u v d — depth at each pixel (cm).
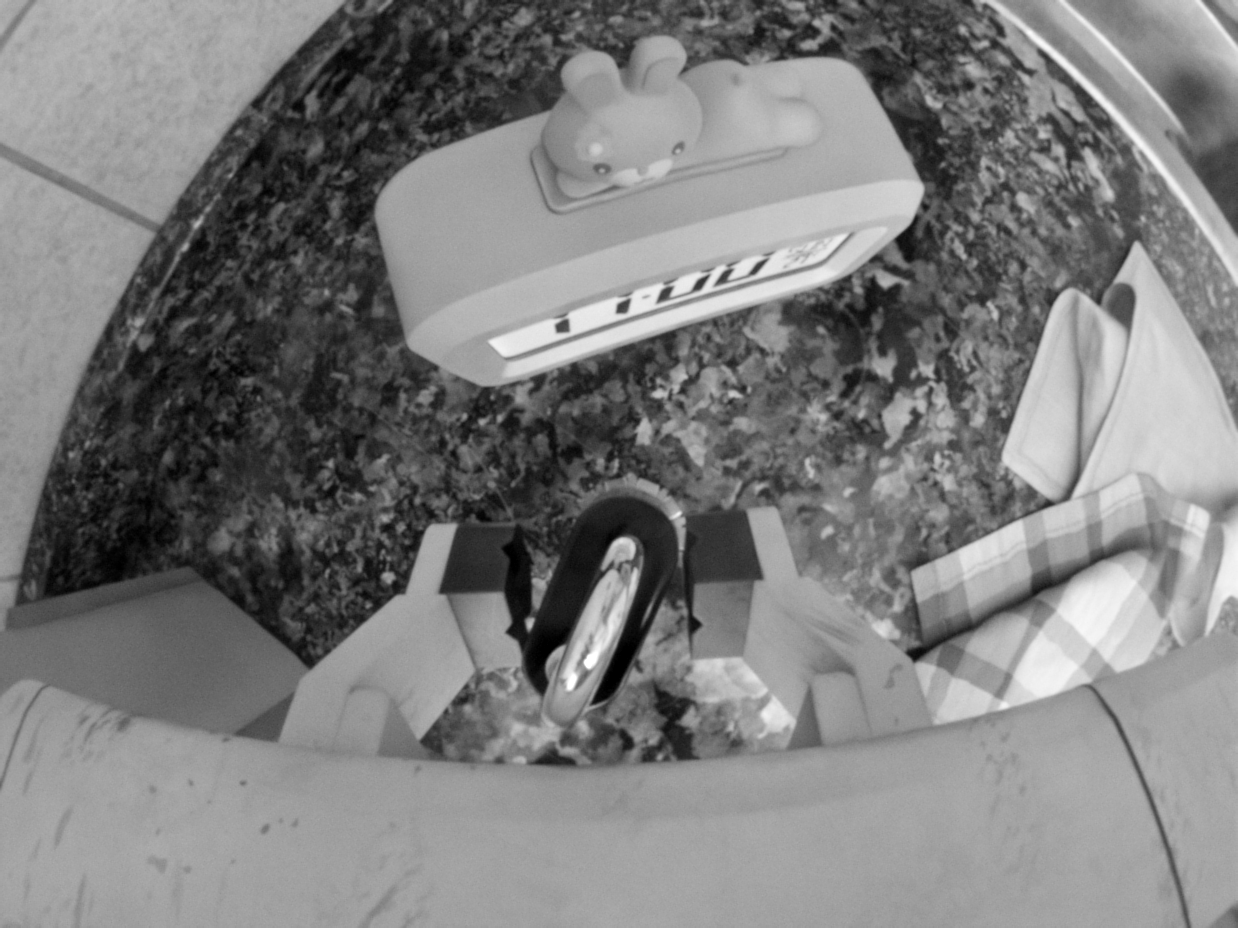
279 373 19.7
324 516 19.7
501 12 19.3
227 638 17.1
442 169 11.6
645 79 8.0
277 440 19.7
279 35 13.5
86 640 11.7
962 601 19.1
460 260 11.7
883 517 19.3
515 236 11.6
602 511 7.9
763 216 11.7
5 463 12.7
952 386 19.2
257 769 5.0
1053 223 18.9
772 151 11.2
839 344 19.2
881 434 19.2
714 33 19.2
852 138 11.4
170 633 15.0
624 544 5.7
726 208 11.5
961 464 19.2
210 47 11.5
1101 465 18.0
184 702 13.0
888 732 5.7
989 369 19.1
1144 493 17.9
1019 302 19.0
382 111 19.0
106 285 14.0
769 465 19.4
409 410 19.6
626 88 8.5
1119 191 18.7
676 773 5.0
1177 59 27.1
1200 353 18.5
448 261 11.7
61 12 5.8
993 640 18.1
